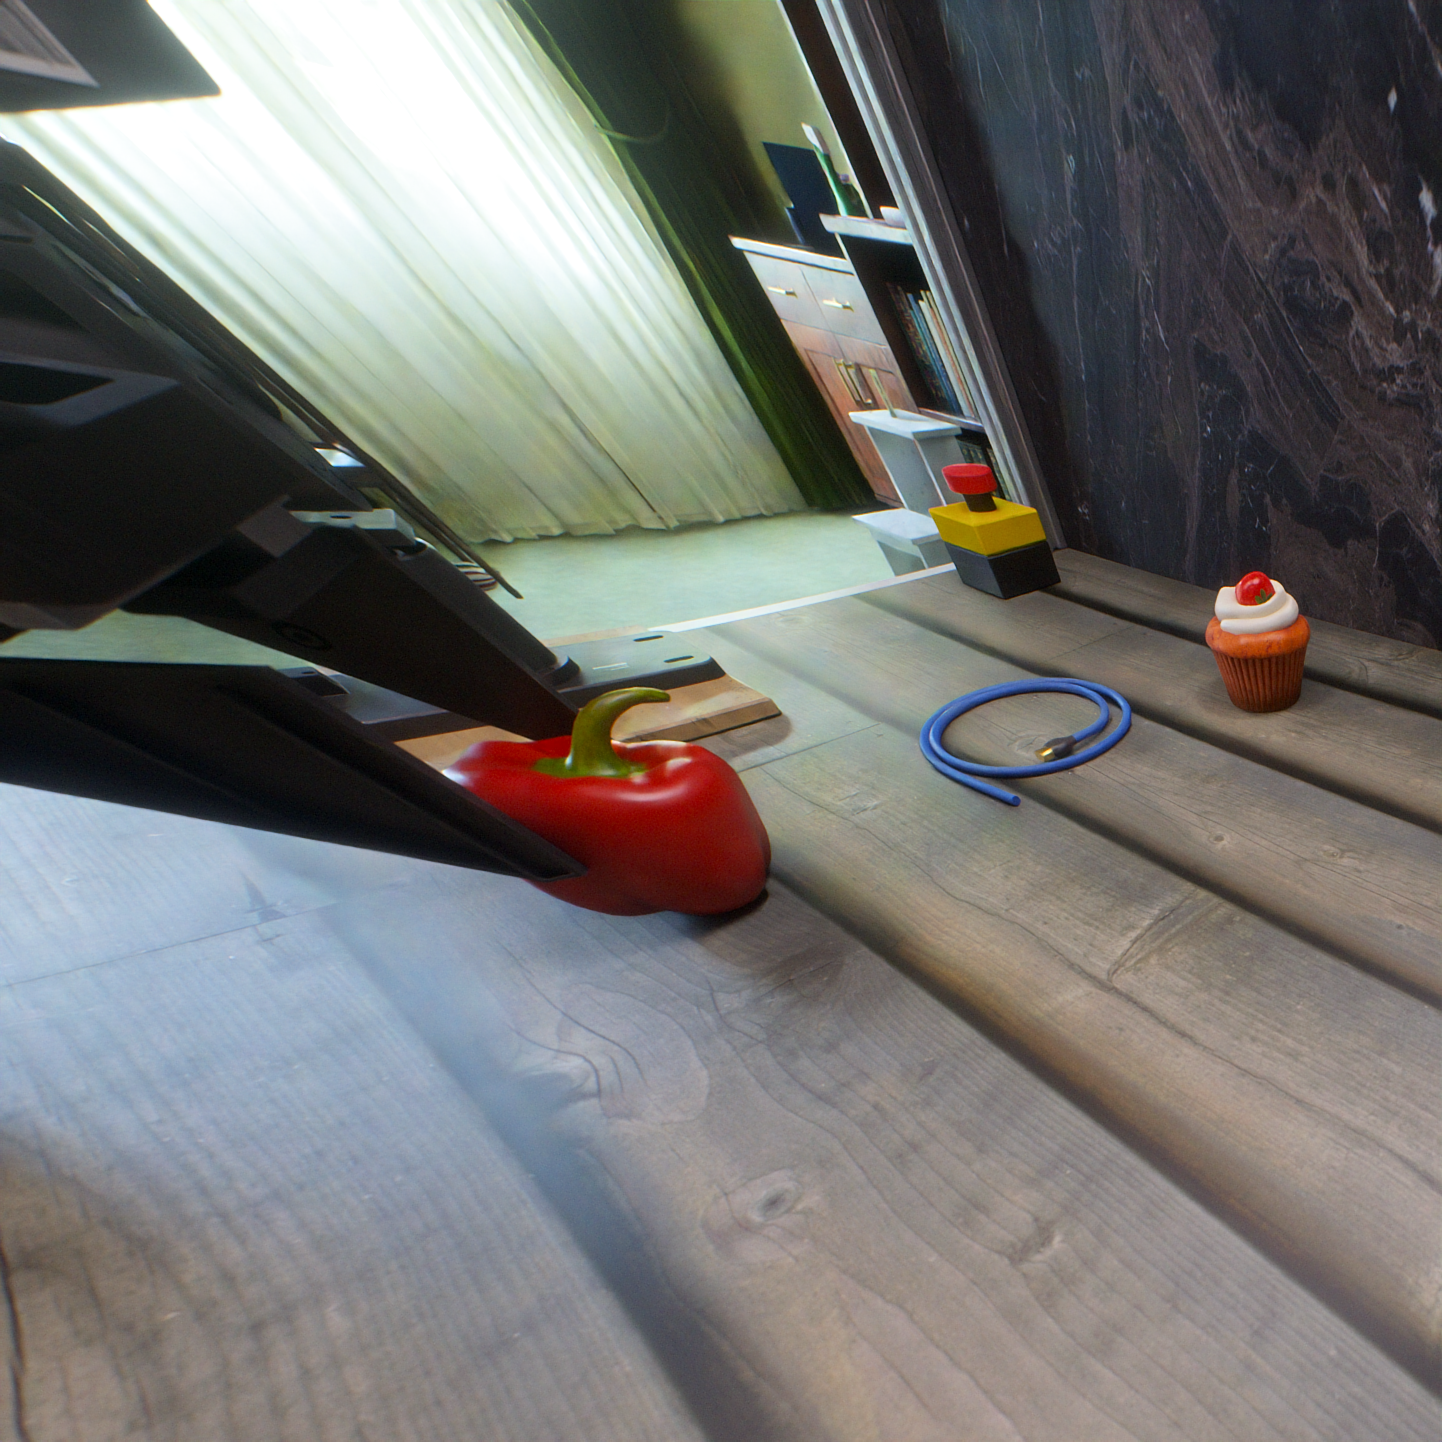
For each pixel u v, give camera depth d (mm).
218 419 225
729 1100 239
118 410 207
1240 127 392
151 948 292
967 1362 180
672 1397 179
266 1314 199
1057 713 444
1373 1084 237
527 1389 182
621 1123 234
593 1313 193
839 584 2783
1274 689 427
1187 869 326
